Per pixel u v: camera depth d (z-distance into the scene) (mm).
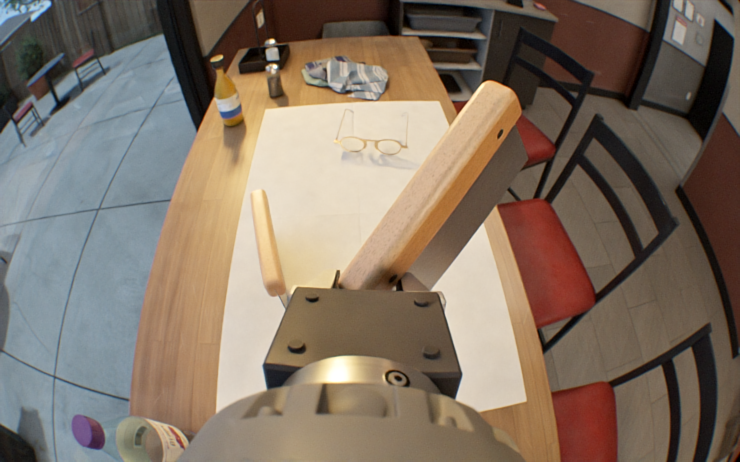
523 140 1133
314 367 101
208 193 607
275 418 57
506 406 379
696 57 2078
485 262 511
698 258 1643
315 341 121
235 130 720
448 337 124
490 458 50
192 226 561
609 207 1939
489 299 474
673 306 1456
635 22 2045
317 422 55
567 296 773
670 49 2156
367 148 668
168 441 261
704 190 1645
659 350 1308
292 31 2355
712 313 1353
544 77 1099
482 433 59
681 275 1579
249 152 672
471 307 467
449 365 109
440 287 488
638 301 1513
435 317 138
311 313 138
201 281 496
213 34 1130
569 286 787
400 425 55
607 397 599
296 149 670
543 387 389
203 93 1181
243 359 424
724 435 636
